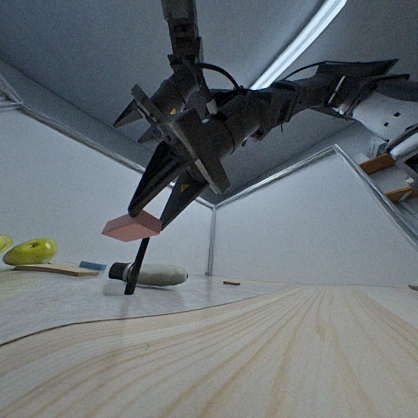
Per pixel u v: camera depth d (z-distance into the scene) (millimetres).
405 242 316
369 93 162
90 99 1056
